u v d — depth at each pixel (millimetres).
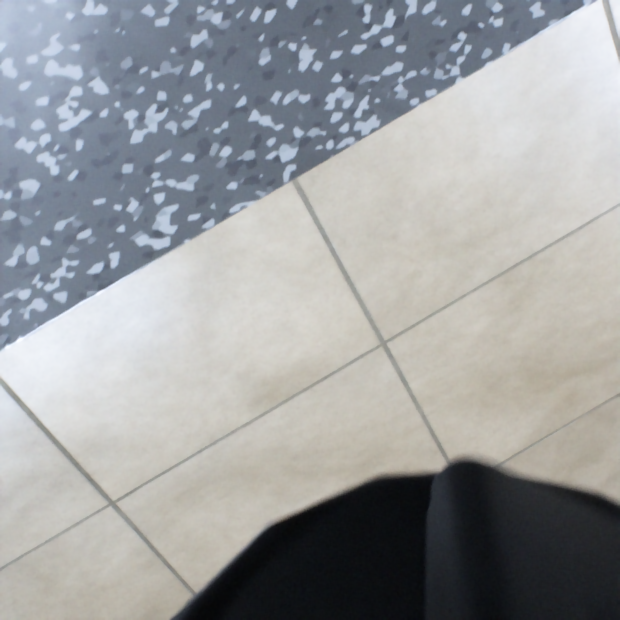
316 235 1690
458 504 71
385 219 1715
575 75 1681
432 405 1970
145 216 280
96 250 281
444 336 1889
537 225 1820
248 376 1799
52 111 257
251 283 1700
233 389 1804
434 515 73
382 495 97
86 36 250
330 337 1809
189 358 1741
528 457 2131
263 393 1829
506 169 1737
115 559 1928
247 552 90
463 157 1698
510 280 1867
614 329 2013
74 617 1974
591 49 1665
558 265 1883
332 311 1781
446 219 1753
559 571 67
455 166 1702
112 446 1788
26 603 1918
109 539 1898
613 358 2055
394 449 2001
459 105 1644
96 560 1915
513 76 1647
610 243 1894
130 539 1914
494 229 1795
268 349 1781
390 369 1891
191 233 287
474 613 62
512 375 1994
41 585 1906
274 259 1689
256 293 1713
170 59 260
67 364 1673
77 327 1643
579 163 1777
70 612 1964
